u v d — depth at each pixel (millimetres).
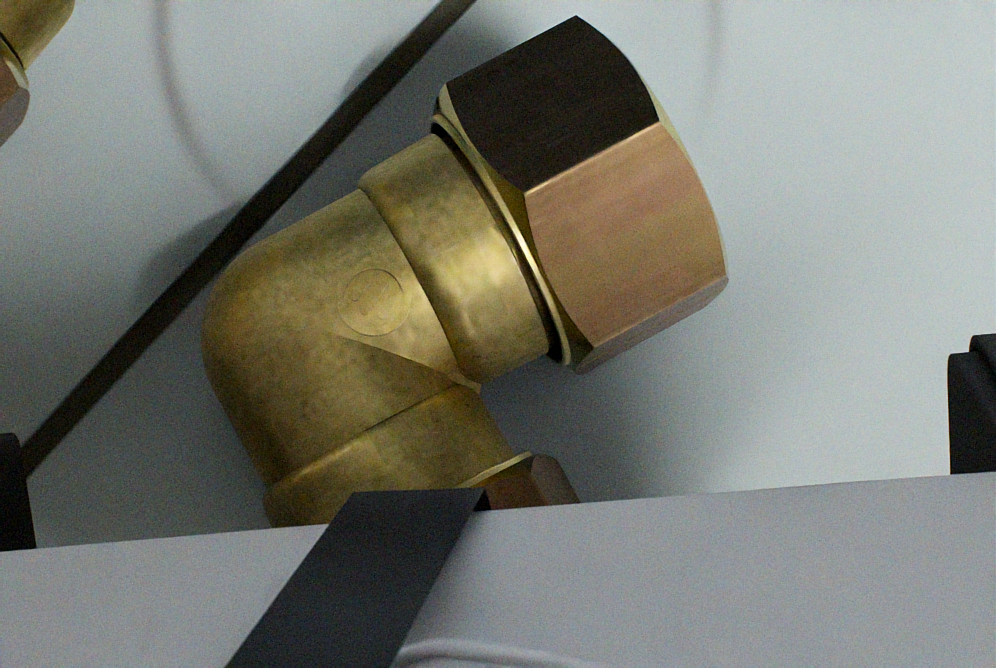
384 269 226
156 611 113
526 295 228
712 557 113
